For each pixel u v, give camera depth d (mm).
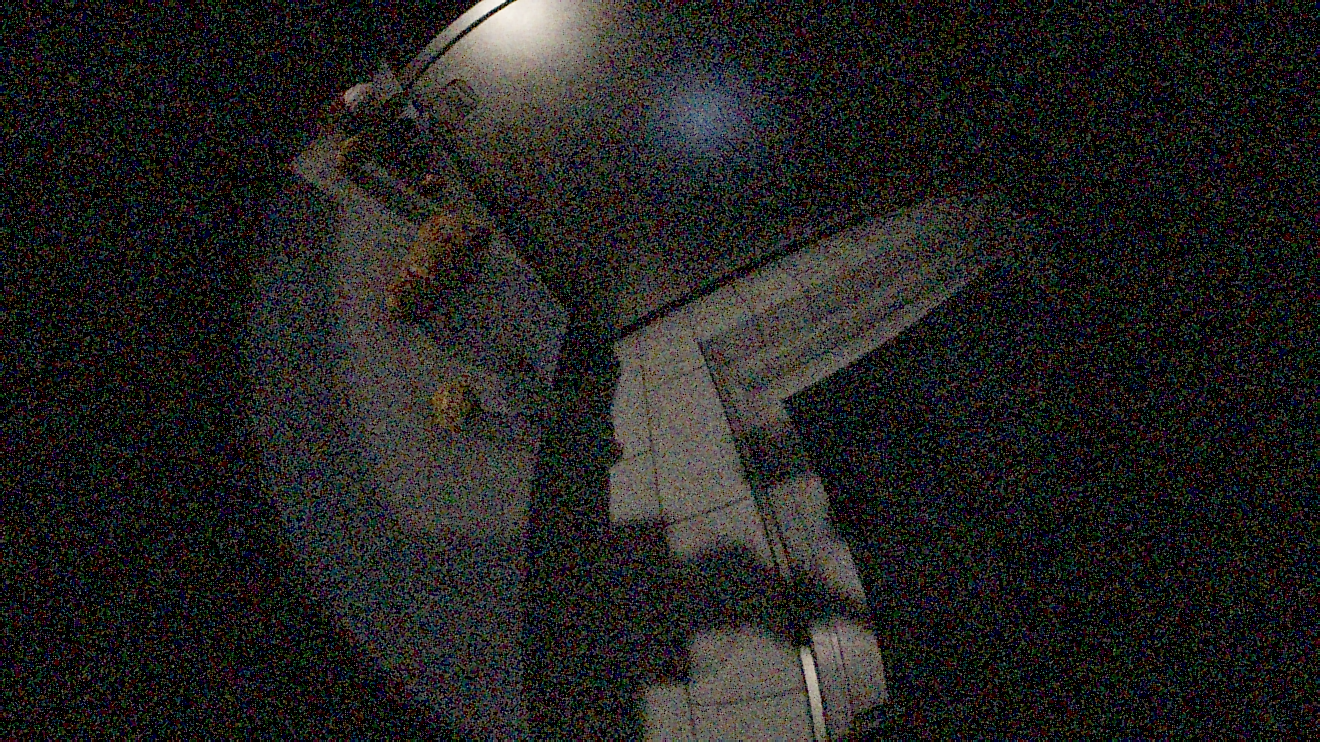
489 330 216
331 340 74
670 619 183
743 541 211
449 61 145
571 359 610
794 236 426
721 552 213
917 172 309
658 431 353
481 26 115
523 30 149
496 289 246
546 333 307
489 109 234
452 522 111
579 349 533
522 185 329
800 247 471
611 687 139
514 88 222
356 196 90
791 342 426
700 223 405
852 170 336
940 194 337
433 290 134
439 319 164
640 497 297
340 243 81
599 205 371
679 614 184
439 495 113
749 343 442
